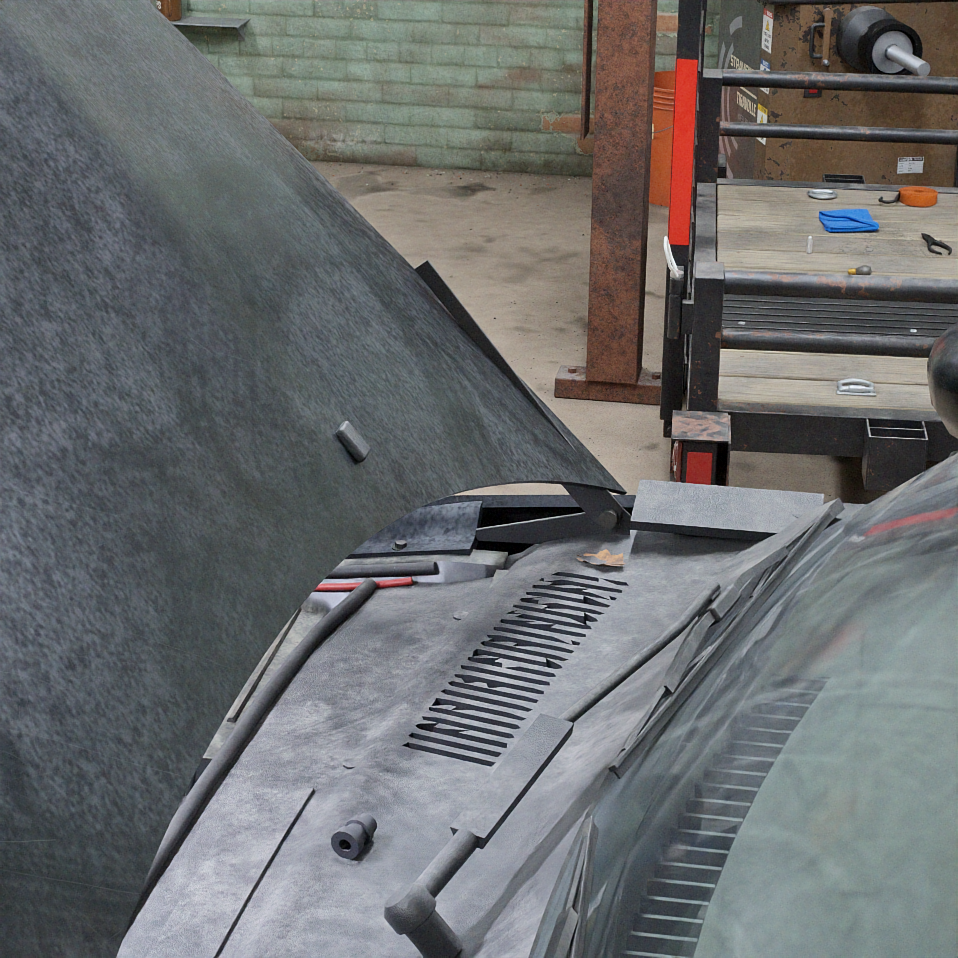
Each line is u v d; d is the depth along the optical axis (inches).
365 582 82.82
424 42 280.40
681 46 145.55
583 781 64.69
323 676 74.66
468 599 81.02
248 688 78.01
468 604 80.36
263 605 56.11
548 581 80.21
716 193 209.95
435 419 72.58
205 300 62.48
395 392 71.10
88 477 52.55
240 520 57.53
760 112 242.81
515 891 60.04
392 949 58.98
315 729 71.14
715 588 69.73
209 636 53.12
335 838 63.00
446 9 278.22
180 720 50.11
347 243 76.95
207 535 55.67
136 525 53.13
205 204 67.47
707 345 148.70
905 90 206.58
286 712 72.34
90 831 45.16
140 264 60.73
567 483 79.74
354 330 71.49
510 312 230.65
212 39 285.19
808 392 156.07
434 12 278.65
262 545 57.77
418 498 67.67
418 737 69.87
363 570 83.92
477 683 72.93
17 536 48.79
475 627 76.77
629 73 193.97
